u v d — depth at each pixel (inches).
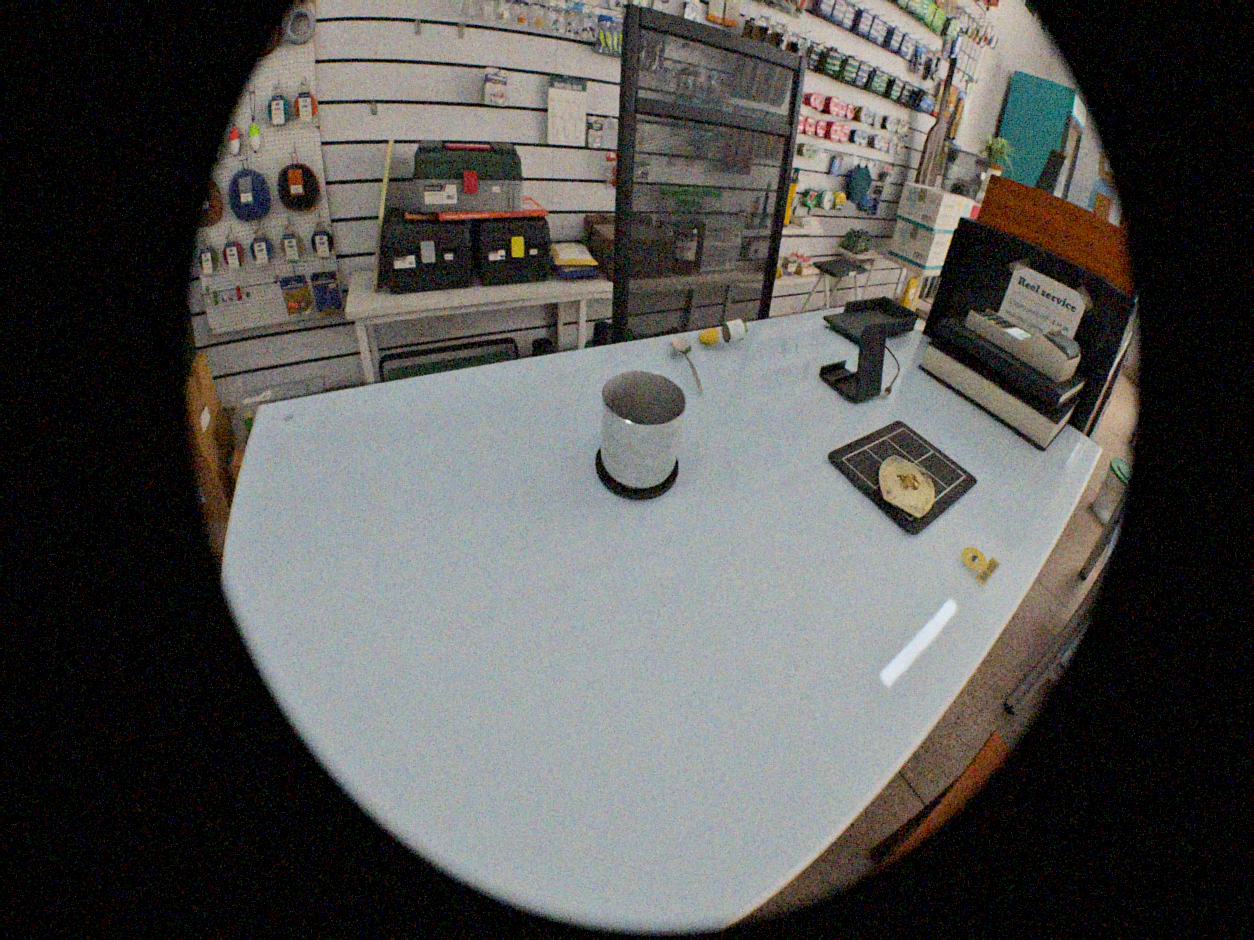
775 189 40.10
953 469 21.00
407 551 13.72
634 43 28.39
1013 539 17.77
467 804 8.58
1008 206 31.72
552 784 9.31
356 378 61.39
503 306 57.45
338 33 43.55
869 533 17.33
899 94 94.67
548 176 64.80
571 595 13.52
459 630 11.97
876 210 109.33
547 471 17.77
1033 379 24.00
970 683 41.57
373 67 47.31
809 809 9.41
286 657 9.98
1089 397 26.51
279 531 13.12
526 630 12.36
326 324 56.18
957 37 98.53
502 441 18.82
